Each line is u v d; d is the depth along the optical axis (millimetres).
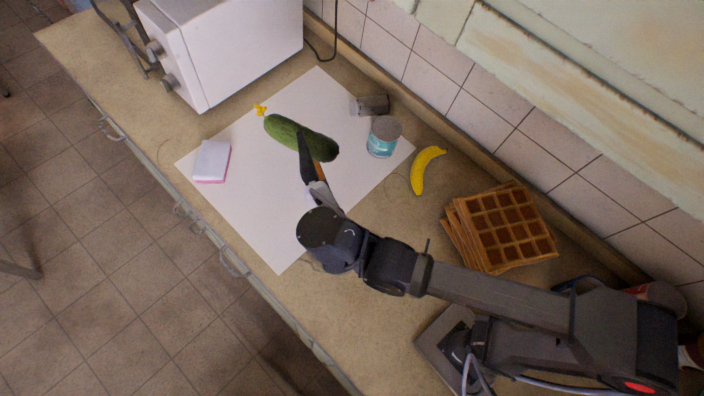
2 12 2207
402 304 805
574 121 370
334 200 560
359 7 940
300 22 989
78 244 1680
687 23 266
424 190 929
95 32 1052
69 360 1488
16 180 1782
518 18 351
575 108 361
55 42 1025
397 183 931
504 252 768
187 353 1532
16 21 2188
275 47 983
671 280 796
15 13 2213
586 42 319
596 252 875
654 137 327
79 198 1771
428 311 804
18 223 1698
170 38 733
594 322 388
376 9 903
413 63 928
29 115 1935
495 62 391
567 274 867
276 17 909
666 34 278
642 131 331
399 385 738
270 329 1597
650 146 334
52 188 1781
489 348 623
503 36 366
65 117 1949
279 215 866
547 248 781
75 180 1807
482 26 376
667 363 366
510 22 355
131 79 995
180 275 1660
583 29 314
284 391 1503
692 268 744
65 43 1026
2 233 1673
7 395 1424
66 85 2033
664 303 747
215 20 782
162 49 784
